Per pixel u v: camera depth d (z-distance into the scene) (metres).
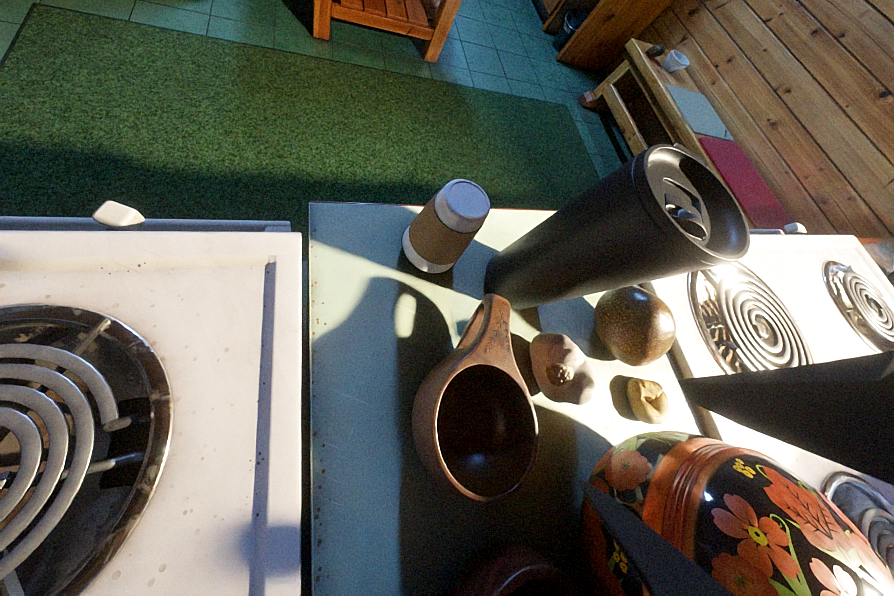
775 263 0.545
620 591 0.194
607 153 2.184
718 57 1.941
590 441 0.307
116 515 0.191
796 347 0.445
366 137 1.540
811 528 0.179
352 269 0.303
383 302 0.299
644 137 2.366
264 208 1.225
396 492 0.240
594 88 2.526
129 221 0.266
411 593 0.218
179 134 1.240
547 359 0.287
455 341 0.306
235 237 0.268
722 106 1.923
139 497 0.189
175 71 1.353
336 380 0.259
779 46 1.691
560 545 0.261
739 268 0.501
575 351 0.279
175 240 0.252
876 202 1.406
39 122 1.095
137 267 0.241
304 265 1.187
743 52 1.832
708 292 0.496
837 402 0.093
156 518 0.190
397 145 1.583
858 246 0.673
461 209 0.239
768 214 1.574
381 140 1.563
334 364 0.263
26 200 0.988
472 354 0.243
